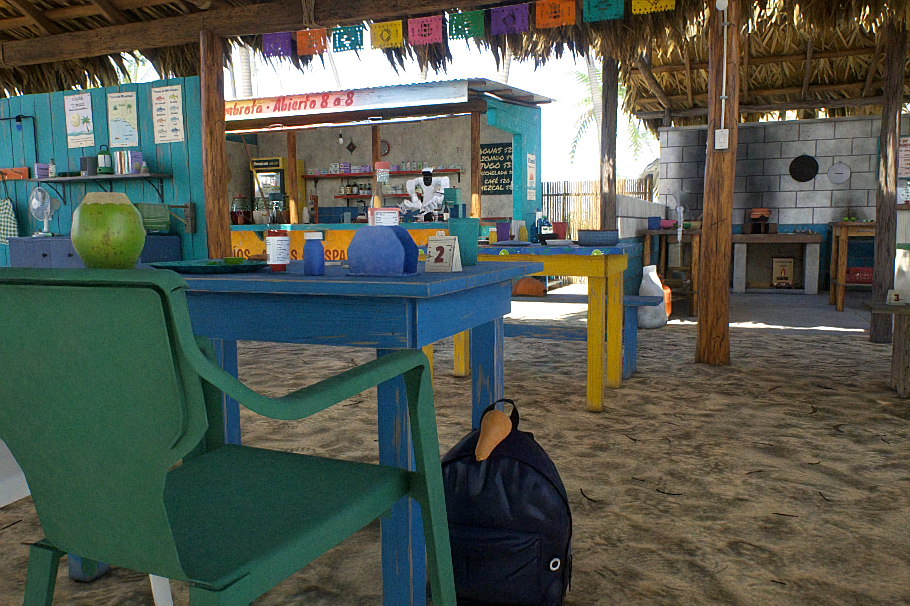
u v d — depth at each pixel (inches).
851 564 70.59
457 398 139.85
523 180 364.43
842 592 64.86
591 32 194.38
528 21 192.41
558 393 143.34
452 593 49.11
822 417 123.80
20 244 223.95
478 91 303.33
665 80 372.61
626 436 113.84
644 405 133.35
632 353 158.97
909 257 206.02
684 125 395.91
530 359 180.84
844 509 83.63
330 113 326.12
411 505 54.04
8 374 34.47
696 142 373.10
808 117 377.96
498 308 69.37
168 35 213.89
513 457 59.91
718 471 97.33
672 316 261.70
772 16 187.32
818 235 330.81
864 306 143.60
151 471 32.77
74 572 68.29
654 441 110.77
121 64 242.41
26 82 258.14
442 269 58.86
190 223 215.75
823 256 357.04
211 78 208.71
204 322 58.27
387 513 48.32
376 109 317.40
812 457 102.63
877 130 342.73
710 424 120.10
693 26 186.10
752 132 362.80
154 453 32.29
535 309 288.34
